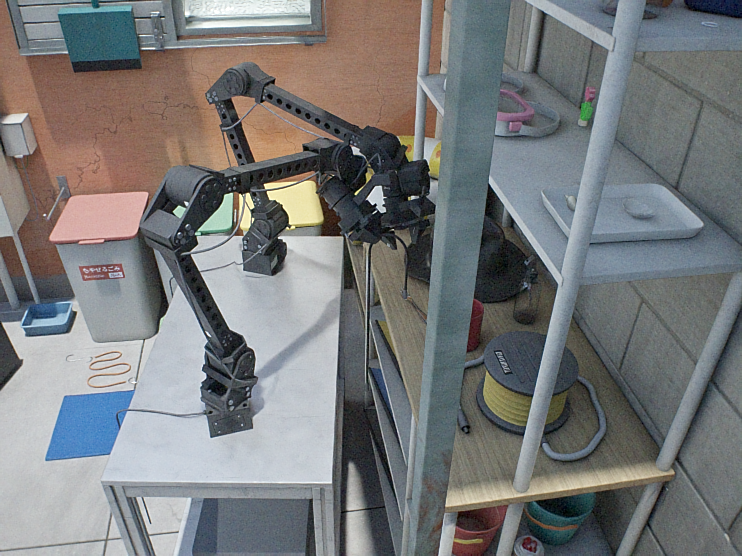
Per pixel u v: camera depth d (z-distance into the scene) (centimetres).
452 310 69.2
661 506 122.1
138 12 222.2
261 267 179.6
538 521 136.6
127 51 225.0
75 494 201.1
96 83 237.1
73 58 223.5
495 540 144.3
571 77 145.4
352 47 245.0
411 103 261.7
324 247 193.1
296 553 159.5
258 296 172.3
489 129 57.7
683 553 115.6
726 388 101.1
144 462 126.1
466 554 138.8
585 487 113.8
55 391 238.5
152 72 238.2
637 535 128.1
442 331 70.7
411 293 161.4
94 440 218.1
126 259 239.2
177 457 127.3
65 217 242.7
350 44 244.2
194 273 109.9
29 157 248.6
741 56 91.7
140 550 136.0
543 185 109.9
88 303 248.9
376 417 217.9
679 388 113.9
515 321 152.6
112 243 234.2
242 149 163.9
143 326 259.8
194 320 163.4
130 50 224.9
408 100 260.8
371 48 246.4
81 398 234.4
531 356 124.7
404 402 164.6
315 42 236.5
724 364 101.3
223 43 232.1
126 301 250.9
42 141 246.0
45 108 239.1
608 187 105.6
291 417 136.8
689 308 109.3
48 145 247.2
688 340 110.3
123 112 244.9
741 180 94.2
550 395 99.0
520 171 114.4
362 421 229.2
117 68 228.6
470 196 61.4
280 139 261.6
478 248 65.0
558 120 130.4
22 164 241.4
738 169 94.6
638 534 127.9
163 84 241.4
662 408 119.7
